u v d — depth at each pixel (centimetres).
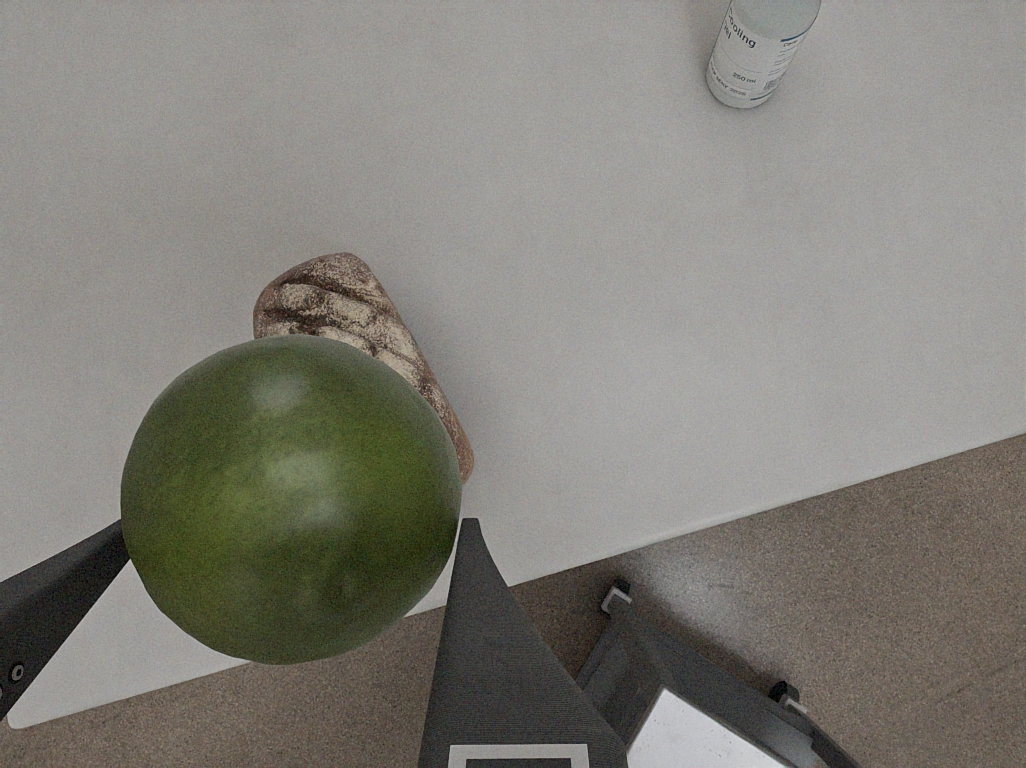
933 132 51.3
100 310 51.6
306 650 13.5
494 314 50.4
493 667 10.2
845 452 48.0
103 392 50.6
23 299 51.9
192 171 53.0
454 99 53.1
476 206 51.7
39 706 47.4
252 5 55.0
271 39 54.5
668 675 70.0
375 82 53.6
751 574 123.6
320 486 12.5
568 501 48.2
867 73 52.2
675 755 61.9
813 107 52.0
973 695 119.2
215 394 13.2
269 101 53.7
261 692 123.6
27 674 12.0
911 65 52.2
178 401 13.4
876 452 47.9
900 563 123.0
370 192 52.2
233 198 52.5
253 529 12.2
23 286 52.1
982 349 48.7
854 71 52.3
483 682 9.8
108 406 50.4
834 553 123.6
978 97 51.6
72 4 55.6
